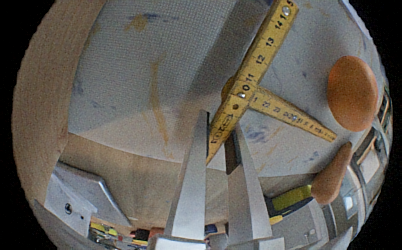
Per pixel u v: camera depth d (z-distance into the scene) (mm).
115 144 103
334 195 143
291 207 221
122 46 61
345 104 57
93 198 165
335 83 63
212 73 77
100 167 126
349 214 2645
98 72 67
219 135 82
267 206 185
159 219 259
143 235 336
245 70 62
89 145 104
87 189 143
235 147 72
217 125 77
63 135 76
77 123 86
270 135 113
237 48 68
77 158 115
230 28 61
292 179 190
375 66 57
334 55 67
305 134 119
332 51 65
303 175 190
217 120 75
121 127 93
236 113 73
